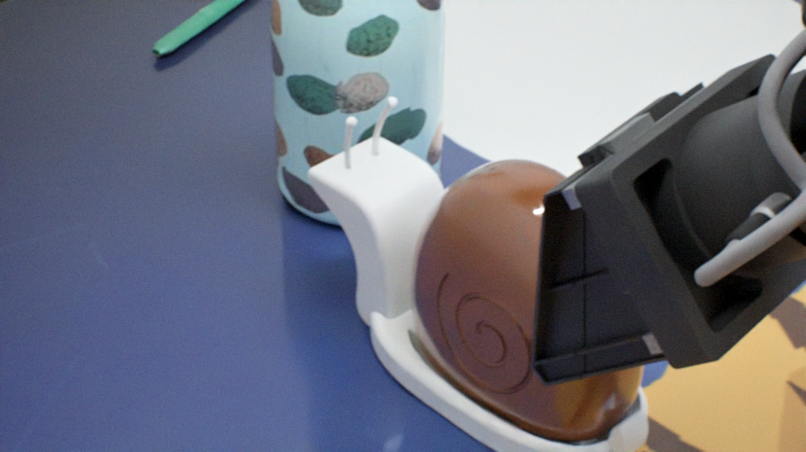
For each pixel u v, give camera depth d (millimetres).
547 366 614
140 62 904
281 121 762
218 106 867
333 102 733
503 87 885
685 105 562
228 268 753
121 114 860
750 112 515
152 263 756
